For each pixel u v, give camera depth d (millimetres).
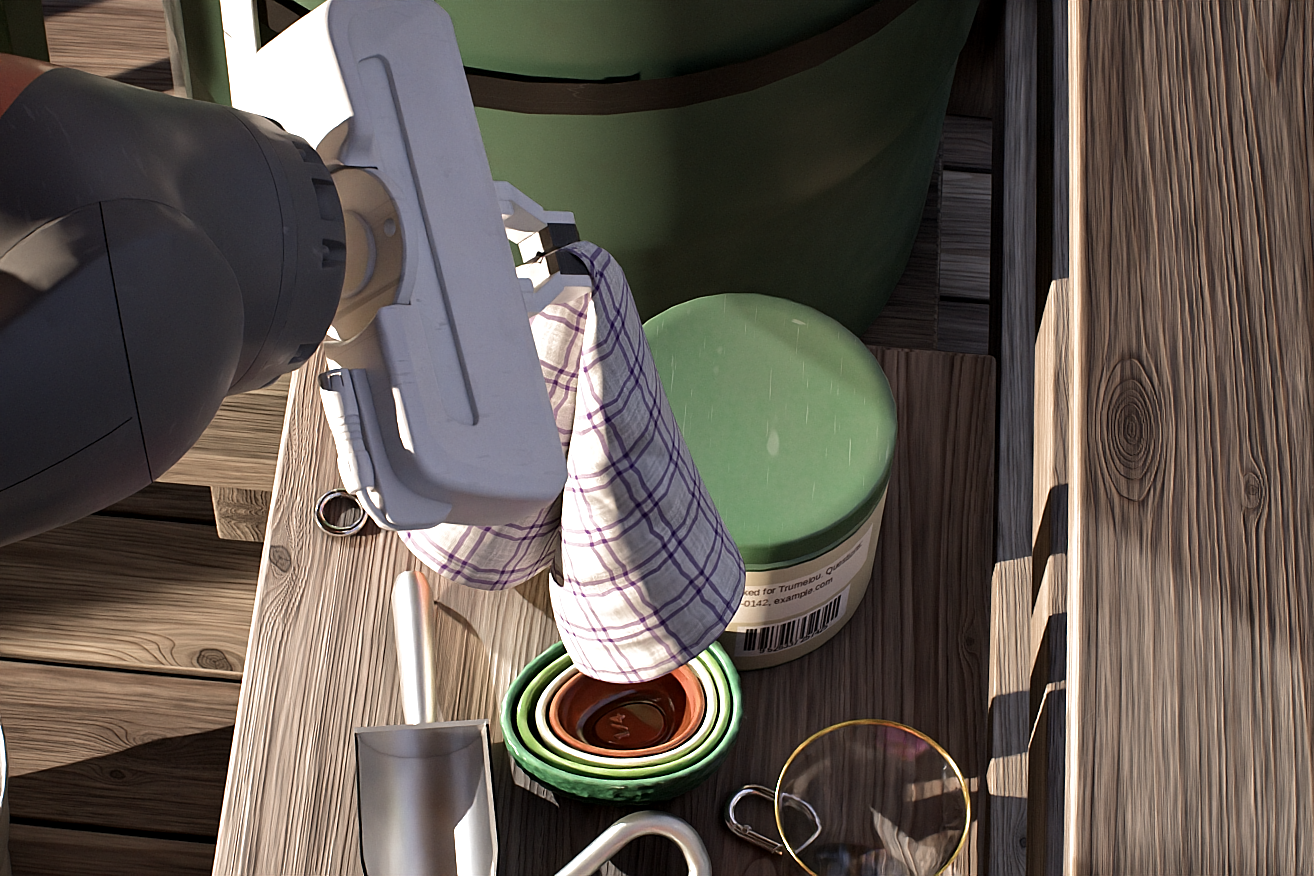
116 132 970
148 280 939
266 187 1029
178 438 978
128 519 2594
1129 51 1655
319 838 1568
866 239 2154
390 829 1562
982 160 2830
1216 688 1448
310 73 1116
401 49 1145
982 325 2731
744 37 1850
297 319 1044
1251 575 1482
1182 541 1491
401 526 1087
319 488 1680
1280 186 1609
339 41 1112
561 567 1305
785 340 1585
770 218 2024
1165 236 1589
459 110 1155
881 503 1573
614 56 1836
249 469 2239
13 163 942
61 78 979
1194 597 1474
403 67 1143
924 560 1669
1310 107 1639
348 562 1656
